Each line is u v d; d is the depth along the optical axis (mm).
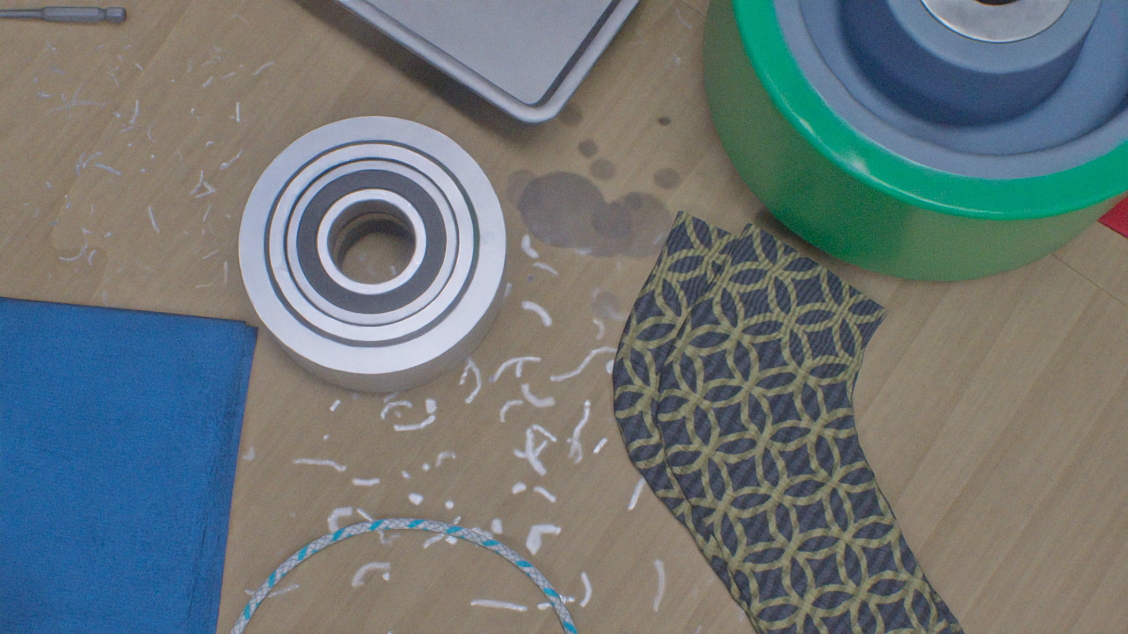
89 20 735
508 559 689
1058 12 625
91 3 742
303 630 685
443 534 695
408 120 683
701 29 744
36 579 681
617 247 721
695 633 688
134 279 716
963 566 696
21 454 693
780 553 686
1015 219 615
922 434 707
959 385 712
